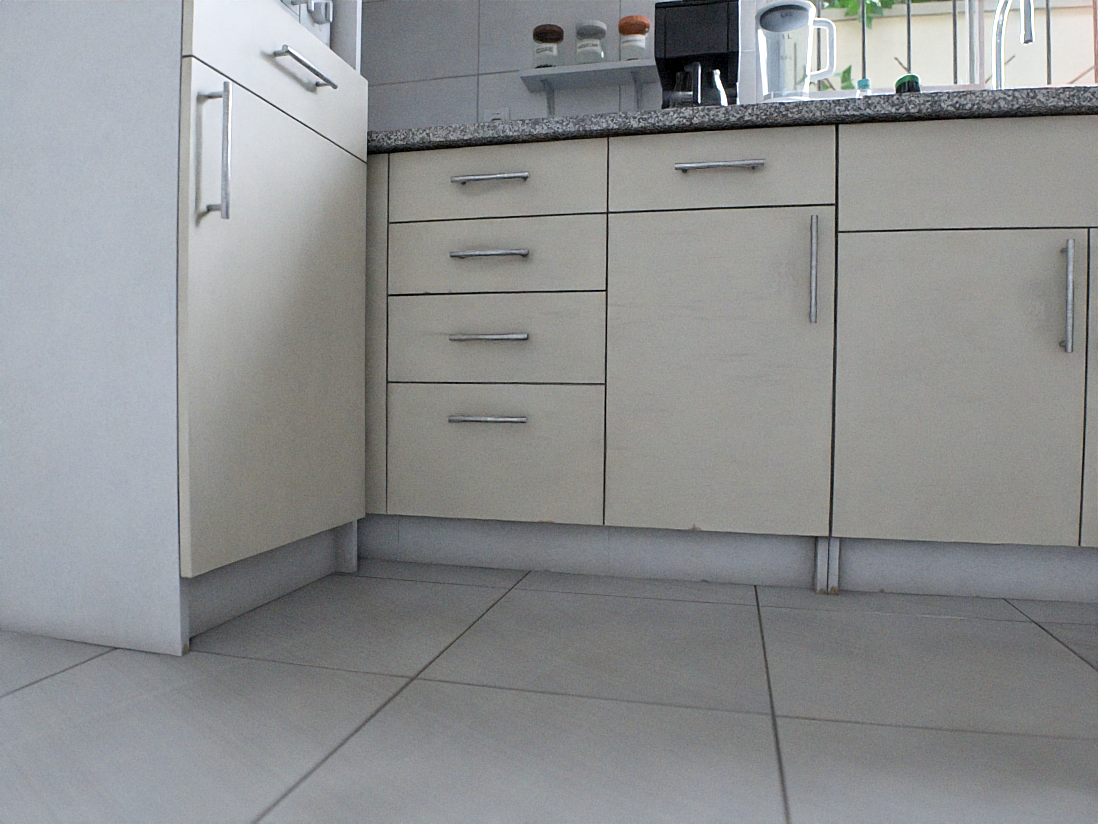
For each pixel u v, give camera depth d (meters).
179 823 0.619
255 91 1.123
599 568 1.508
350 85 1.410
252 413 1.140
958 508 1.293
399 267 1.526
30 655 0.996
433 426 1.519
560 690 0.928
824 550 1.367
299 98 1.242
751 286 1.365
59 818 0.616
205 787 0.680
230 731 0.797
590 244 1.432
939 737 0.794
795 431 1.355
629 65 1.853
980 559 1.340
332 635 1.121
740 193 1.364
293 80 1.222
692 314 1.391
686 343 1.396
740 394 1.376
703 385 1.391
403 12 2.114
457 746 0.777
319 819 0.635
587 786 0.699
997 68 1.643
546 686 0.940
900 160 1.297
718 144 1.370
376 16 2.134
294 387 1.252
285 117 1.204
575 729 0.820
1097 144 1.220
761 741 0.790
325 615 1.219
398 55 2.121
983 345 1.275
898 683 0.947
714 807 0.662
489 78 2.060
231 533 1.093
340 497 1.411
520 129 1.421
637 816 0.648
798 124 1.340
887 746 0.776
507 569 1.551
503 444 1.485
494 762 0.744
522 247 1.464
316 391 1.321
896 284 1.306
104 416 1.032
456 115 2.086
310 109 1.276
